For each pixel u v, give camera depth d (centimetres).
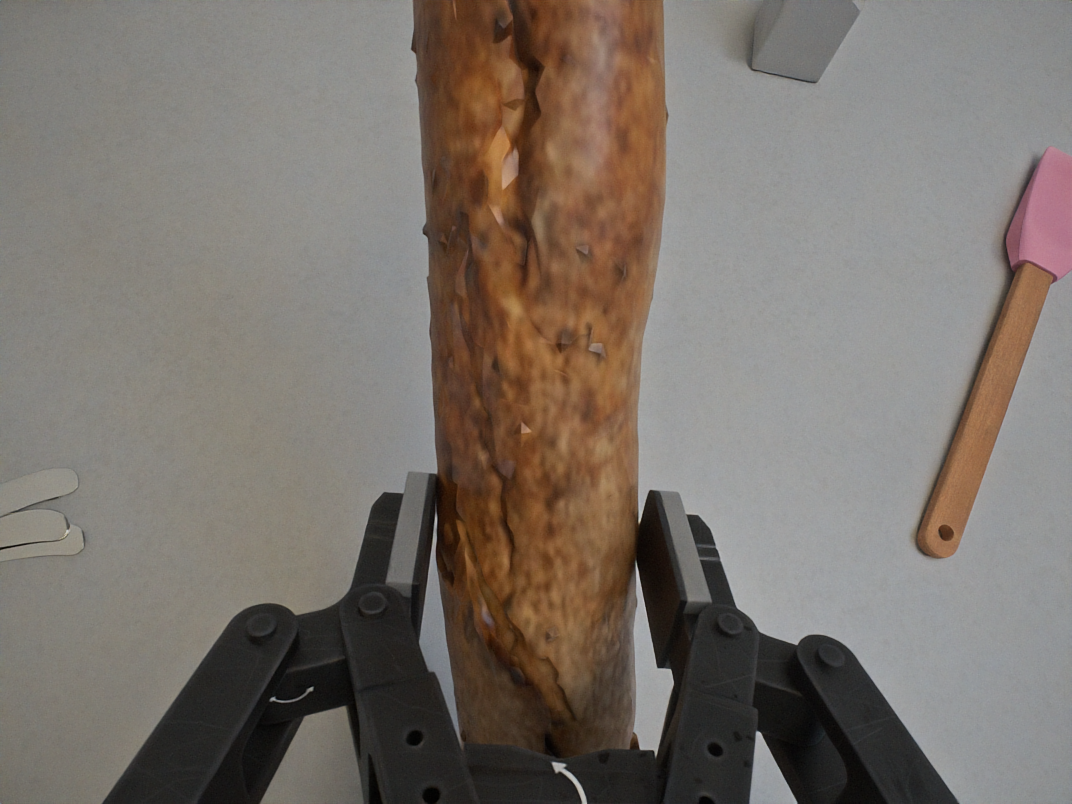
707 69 45.0
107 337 34.9
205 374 34.8
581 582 15.6
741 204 41.7
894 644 34.0
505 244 13.6
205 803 10.0
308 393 35.0
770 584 34.3
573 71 12.8
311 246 37.8
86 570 31.2
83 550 31.5
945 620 34.7
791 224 41.6
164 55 40.9
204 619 31.1
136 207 37.4
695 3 46.8
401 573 13.9
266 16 42.6
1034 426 38.9
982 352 40.1
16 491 31.7
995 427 37.3
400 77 42.2
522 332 14.2
